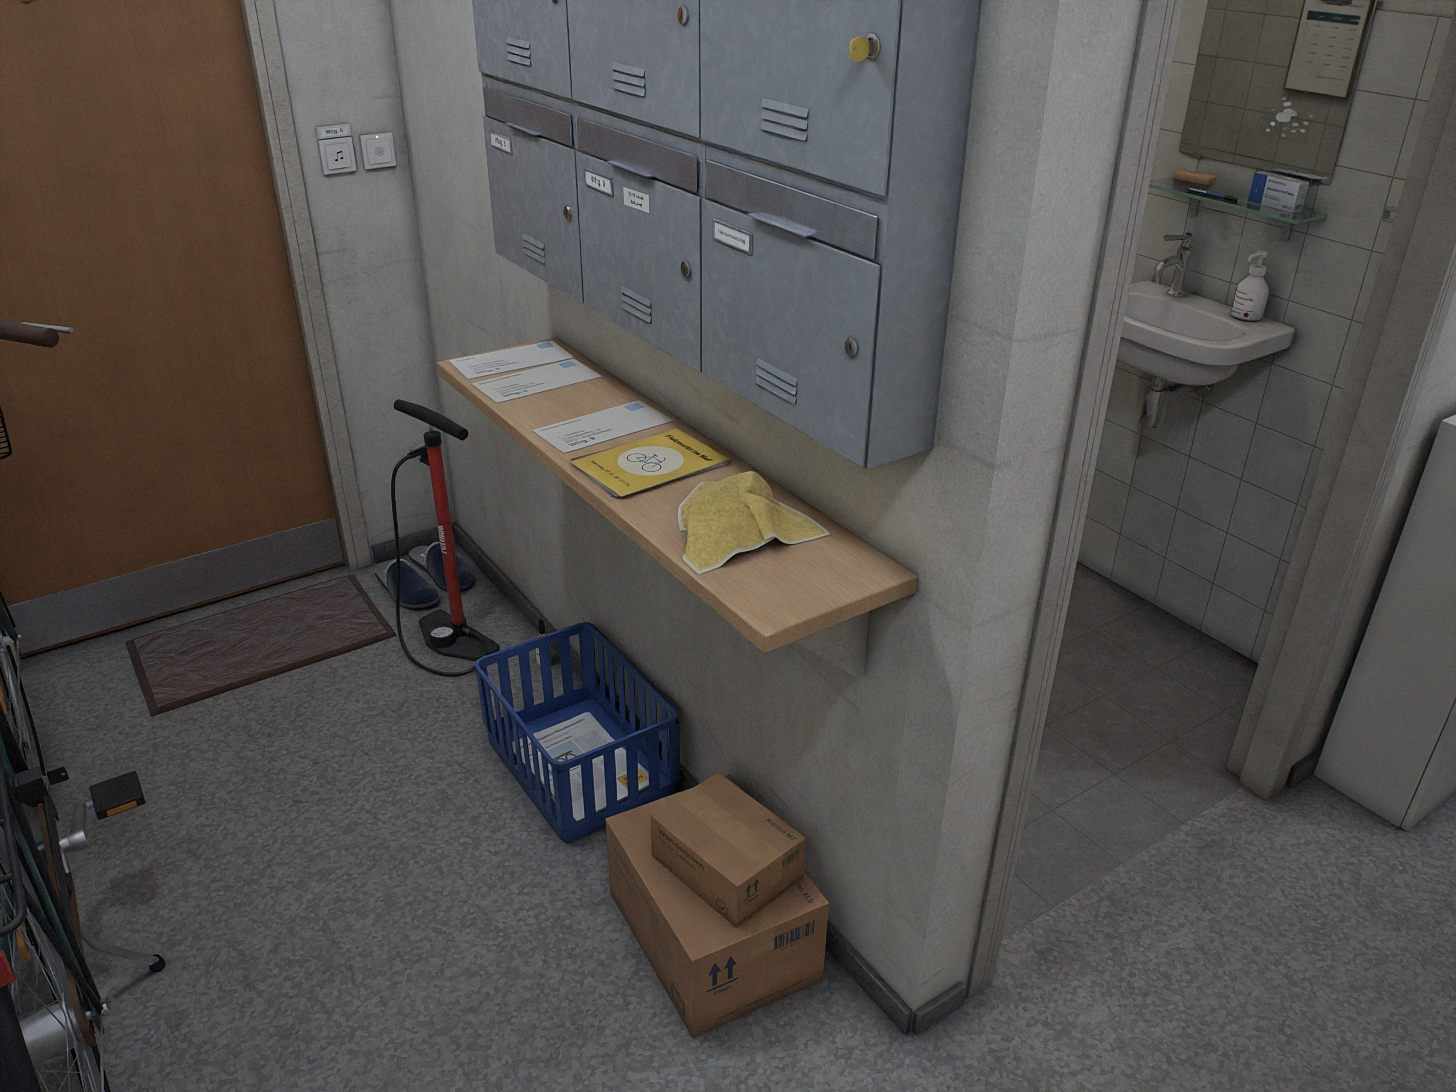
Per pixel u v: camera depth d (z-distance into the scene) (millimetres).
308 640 2851
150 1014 1911
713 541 1562
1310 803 2381
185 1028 1889
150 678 2709
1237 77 2417
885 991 1909
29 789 1494
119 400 2649
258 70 2477
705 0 1372
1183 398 2776
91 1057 1713
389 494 3134
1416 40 2102
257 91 2522
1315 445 2517
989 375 1312
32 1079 1181
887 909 1852
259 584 3056
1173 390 2644
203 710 2622
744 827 1902
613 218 1726
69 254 2457
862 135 1207
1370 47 2175
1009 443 1345
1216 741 2555
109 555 2793
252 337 2762
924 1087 1812
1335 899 2152
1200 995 1964
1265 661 2310
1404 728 2245
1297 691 2248
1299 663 2226
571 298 2204
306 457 2977
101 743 2516
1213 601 2873
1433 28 2071
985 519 1388
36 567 2705
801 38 1244
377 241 2808
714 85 1407
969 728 1577
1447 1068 1835
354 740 2537
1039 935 2079
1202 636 2914
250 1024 1899
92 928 2068
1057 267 1255
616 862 2060
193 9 2387
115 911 2104
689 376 1902
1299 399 2518
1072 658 2827
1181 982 1988
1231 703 2674
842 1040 1886
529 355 2222
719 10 1354
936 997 1897
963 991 1919
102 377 2606
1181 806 2373
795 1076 1828
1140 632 2928
